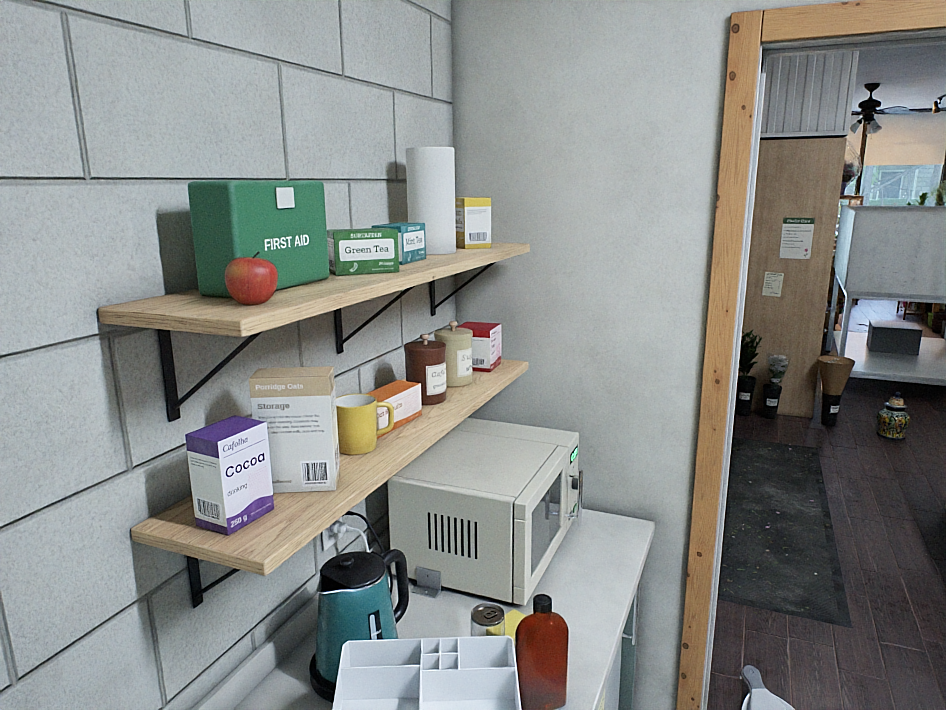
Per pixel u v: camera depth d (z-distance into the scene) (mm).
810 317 5062
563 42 1657
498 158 1789
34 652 844
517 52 1706
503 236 1834
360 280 1104
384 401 1290
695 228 1638
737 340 1721
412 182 1470
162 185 960
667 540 1854
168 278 985
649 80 1601
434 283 1787
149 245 949
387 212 1542
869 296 5502
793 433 4907
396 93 1532
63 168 823
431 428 1337
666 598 1895
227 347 1108
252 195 928
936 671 2520
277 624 1299
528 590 1449
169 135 964
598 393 1833
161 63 940
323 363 1363
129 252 920
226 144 1066
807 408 5219
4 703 814
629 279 1728
